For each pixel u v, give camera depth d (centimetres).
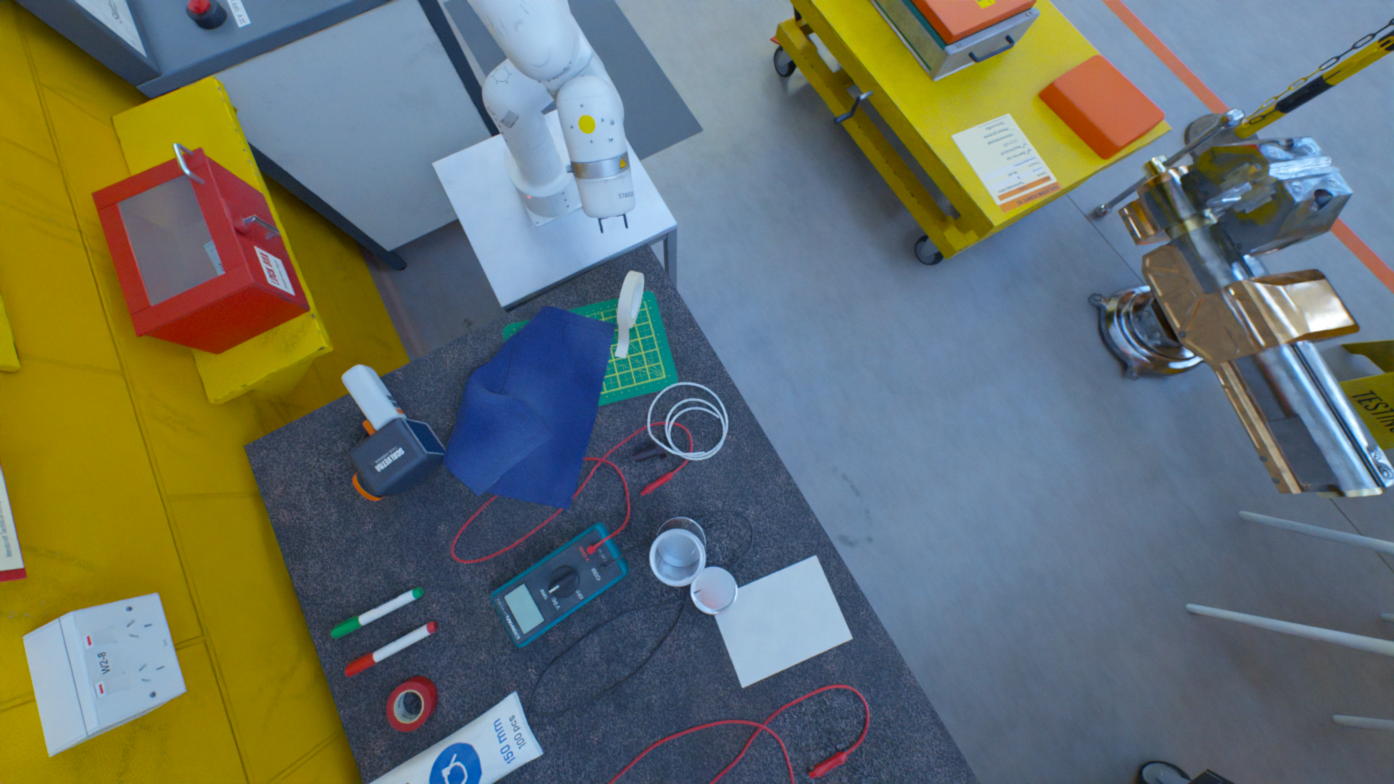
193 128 86.5
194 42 93.0
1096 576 152.0
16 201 63.1
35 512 48.3
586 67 55.4
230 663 58.1
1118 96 135.8
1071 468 160.0
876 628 66.6
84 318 63.4
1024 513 156.6
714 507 70.4
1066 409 164.8
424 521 69.9
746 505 70.5
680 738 63.4
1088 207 183.5
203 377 75.5
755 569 68.4
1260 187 127.5
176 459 65.2
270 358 76.3
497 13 46.5
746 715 64.0
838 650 65.9
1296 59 200.2
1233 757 140.2
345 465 71.8
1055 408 164.9
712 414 73.7
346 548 69.0
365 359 130.2
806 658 65.6
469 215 92.8
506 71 66.4
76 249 67.5
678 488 71.0
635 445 72.5
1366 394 152.5
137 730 46.9
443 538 69.3
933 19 134.2
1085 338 170.9
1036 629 148.3
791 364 168.5
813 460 160.6
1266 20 205.1
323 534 69.4
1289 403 129.8
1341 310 125.7
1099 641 147.5
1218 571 152.4
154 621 49.1
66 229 67.7
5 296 56.0
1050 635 147.9
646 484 71.2
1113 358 169.2
